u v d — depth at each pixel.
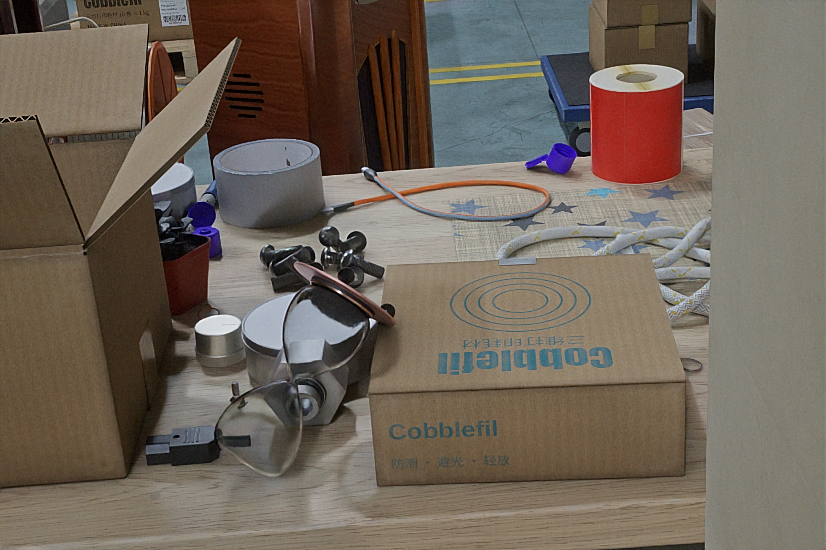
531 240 1.331
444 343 0.989
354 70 2.996
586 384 0.923
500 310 1.033
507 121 4.466
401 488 0.962
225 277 1.320
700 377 1.078
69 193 1.165
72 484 0.998
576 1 5.910
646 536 0.938
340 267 1.295
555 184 1.488
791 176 0.523
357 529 0.930
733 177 0.616
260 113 3.044
